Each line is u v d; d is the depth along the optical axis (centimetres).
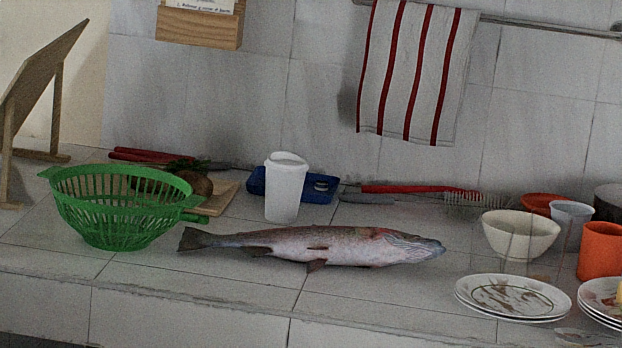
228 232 261.0
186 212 268.6
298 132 296.0
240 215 270.9
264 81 294.2
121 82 298.4
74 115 301.7
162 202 268.9
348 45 289.8
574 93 286.1
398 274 250.0
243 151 298.7
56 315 233.6
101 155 297.6
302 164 266.9
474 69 287.6
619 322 230.3
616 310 238.1
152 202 257.3
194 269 241.4
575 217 267.9
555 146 289.4
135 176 270.2
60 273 232.9
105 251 244.7
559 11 282.2
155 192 271.9
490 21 277.4
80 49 297.7
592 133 287.7
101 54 297.4
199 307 229.7
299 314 227.6
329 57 291.0
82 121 301.8
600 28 282.0
